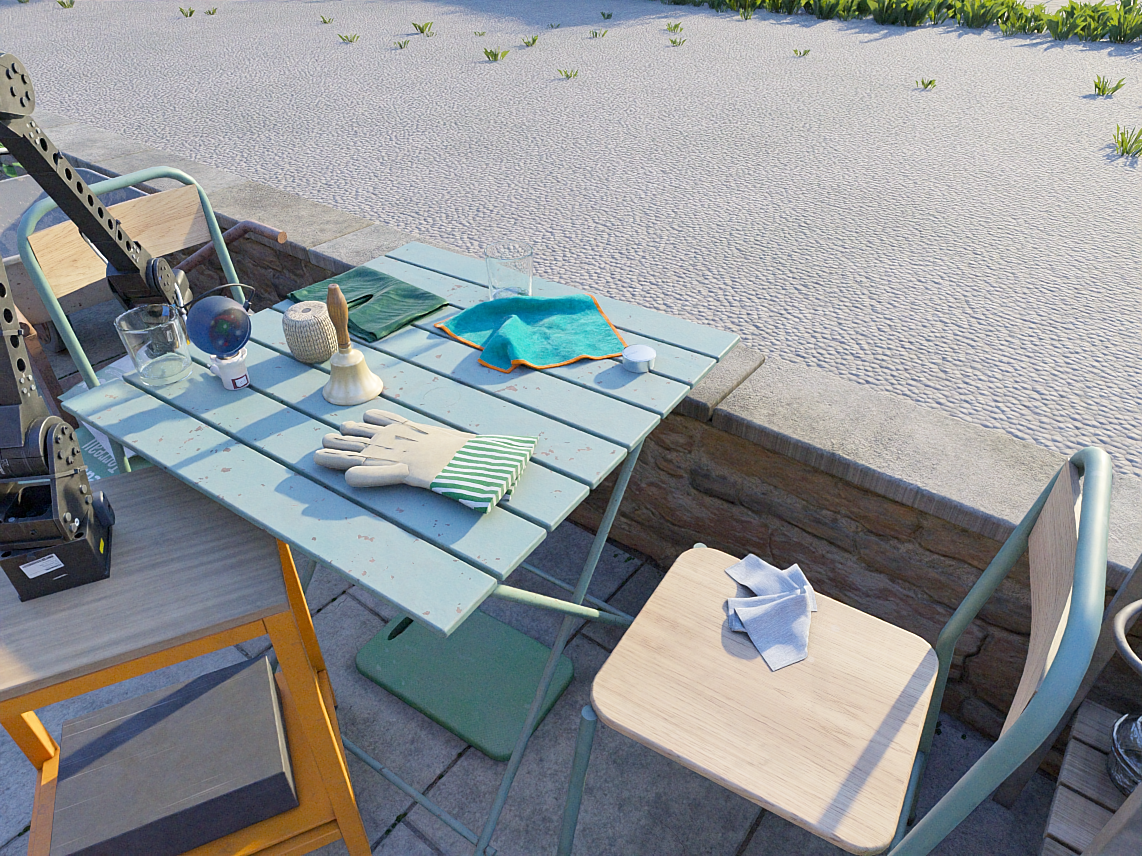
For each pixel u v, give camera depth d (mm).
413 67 6568
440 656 1517
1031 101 5481
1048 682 569
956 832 1262
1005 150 4487
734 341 1163
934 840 694
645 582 1714
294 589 1239
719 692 959
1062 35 7508
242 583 874
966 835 1258
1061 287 2972
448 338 1180
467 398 1035
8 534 817
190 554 912
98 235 1047
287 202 2325
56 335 2435
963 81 6038
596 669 1524
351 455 892
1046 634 686
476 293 1300
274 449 942
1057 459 1280
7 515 827
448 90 5836
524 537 814
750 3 9213
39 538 827
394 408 1015
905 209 3686
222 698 1188
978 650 1322
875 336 2656
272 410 1012
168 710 1171
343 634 1598
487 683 1465
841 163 4292
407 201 3799
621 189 3940
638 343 1157
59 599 855
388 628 1574
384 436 921
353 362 1010
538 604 996
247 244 2260
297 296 1265
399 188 3962
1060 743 1305
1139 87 5834
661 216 3619
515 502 860
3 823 1279
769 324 2731
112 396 1041
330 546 804
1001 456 1287
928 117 5122
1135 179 4042
